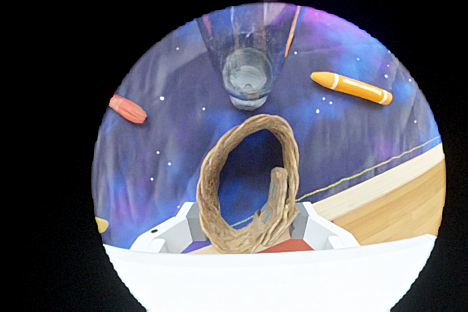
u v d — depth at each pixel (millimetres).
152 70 97
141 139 102
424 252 53
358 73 116
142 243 60
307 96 113
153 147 104
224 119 108
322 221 85
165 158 106
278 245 371
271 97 110
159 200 108
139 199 106
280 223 82
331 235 77
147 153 103
